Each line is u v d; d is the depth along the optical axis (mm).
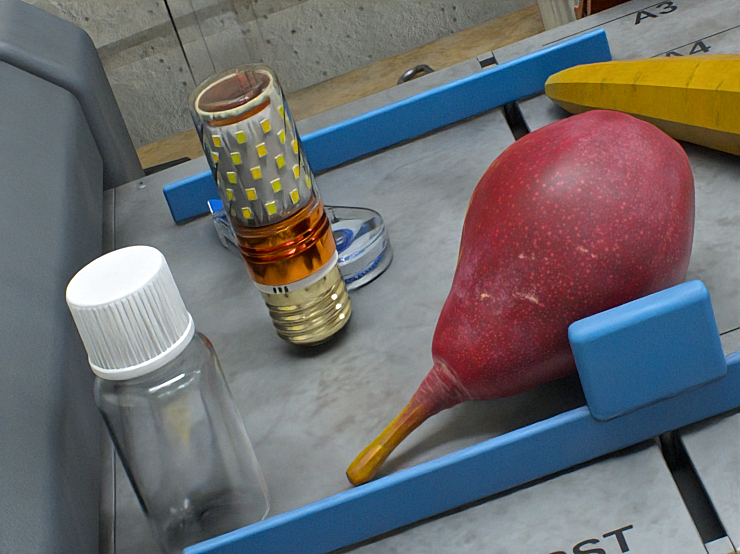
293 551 497
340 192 680
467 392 517
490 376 510
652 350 481
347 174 691
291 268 571
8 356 534
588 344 477
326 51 986
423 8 982
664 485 481
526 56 688
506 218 503
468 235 519
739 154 601
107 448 582
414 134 694
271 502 530
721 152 616
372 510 494
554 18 866
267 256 569
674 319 477
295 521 493
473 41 918
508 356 506
